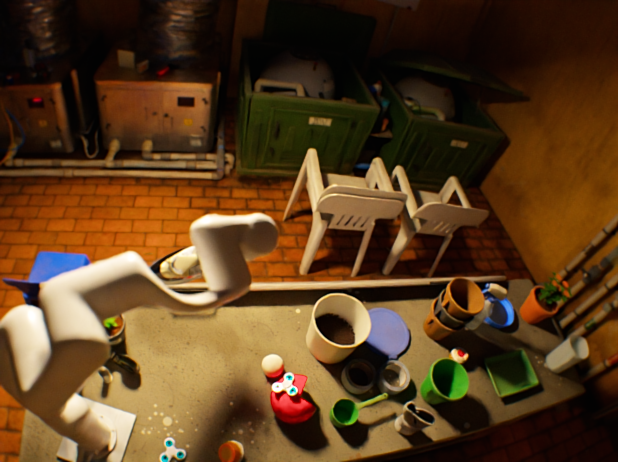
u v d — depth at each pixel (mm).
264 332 1225
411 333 1348
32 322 475
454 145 3008
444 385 1209
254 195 2813
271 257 2461
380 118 3092
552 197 2731
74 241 2166
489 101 3437
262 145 2787
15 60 2310
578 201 2475
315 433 1034
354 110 2655
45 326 420
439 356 1304
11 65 2273
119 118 2578
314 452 995
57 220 2235
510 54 3083
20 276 1899
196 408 1005
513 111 3123
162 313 1179
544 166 2804
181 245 2356
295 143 2822
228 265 579
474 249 2985
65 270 1723
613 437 2009
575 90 2424
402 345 1292
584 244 2421
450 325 1237
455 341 1364
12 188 2305
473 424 1143
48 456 790
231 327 1209
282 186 2952
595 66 2210
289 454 976
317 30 3252
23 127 2362
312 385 1137
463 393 1087
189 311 551
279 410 980
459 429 1123
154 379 1029
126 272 493
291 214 2769
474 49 3589
